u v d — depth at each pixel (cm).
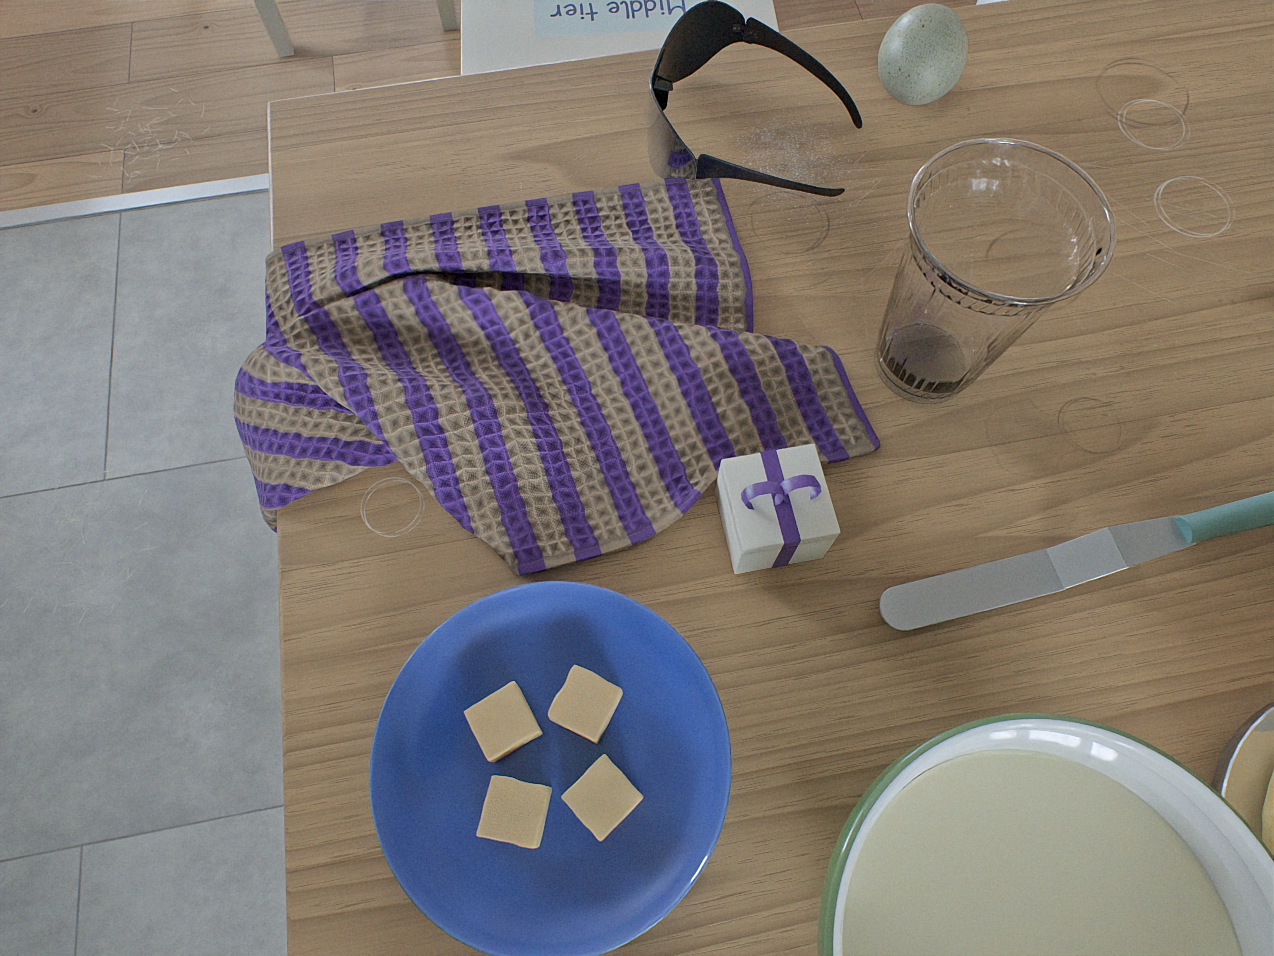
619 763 42.6
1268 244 55.8
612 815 40.0
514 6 79.8
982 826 36.1
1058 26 63.6
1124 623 46.0
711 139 59.2
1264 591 46.7
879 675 44.9
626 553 47.5
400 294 51.3
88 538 143.0
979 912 34.8
